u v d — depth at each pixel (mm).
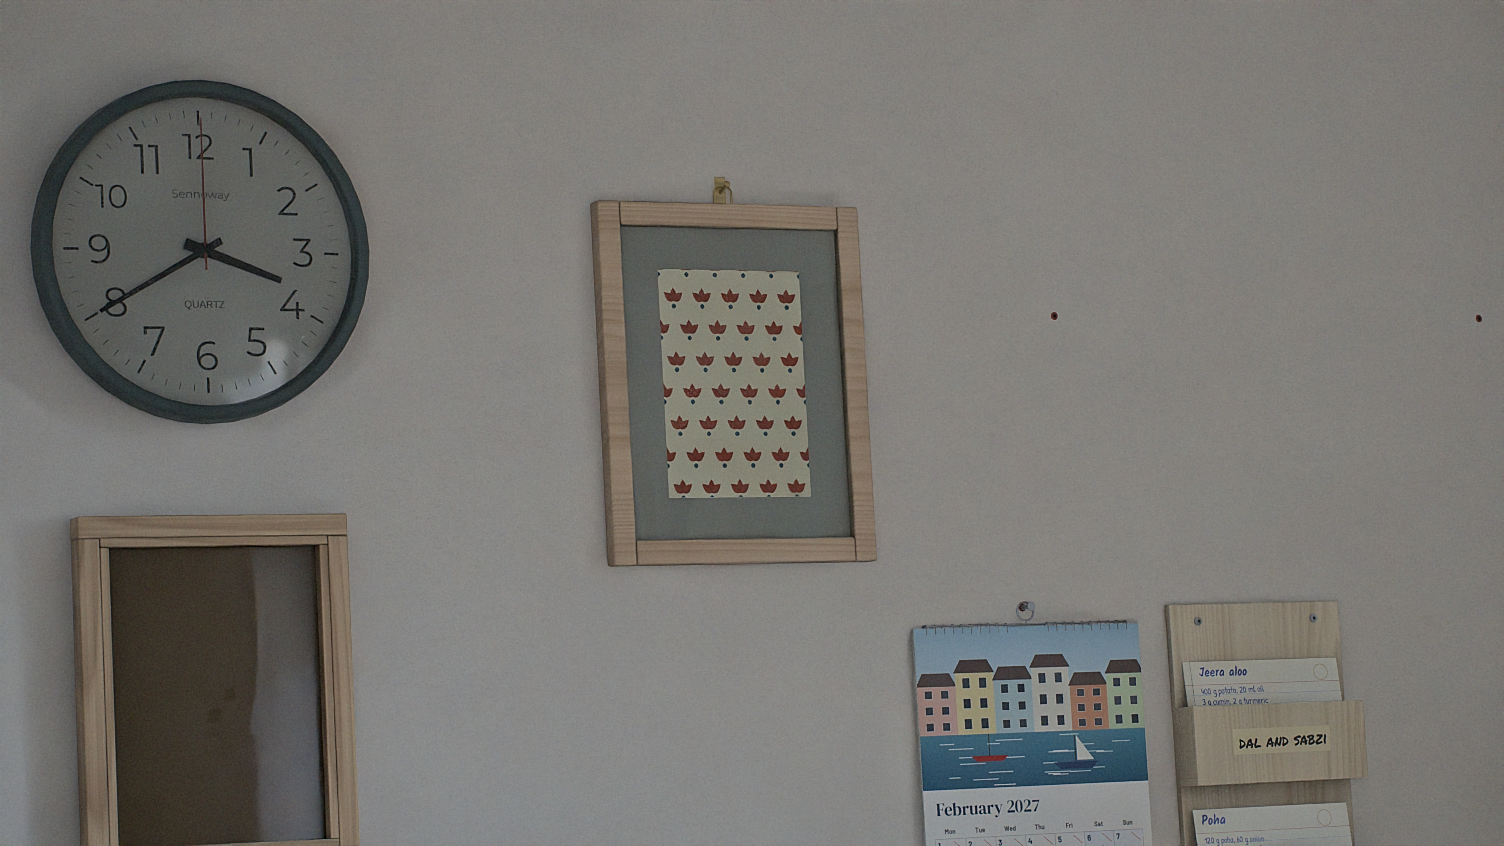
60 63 3018
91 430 2992
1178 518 3408
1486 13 3622
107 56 3035
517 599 3128
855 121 3317
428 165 3141
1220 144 3475
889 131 3330
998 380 3346
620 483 3161
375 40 3135
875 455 3285
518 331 3157
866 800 3241
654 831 3154
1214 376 3442
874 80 3330
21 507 2961
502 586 3124
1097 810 3327
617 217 3189
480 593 3115
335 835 3008
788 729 3218
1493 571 3546
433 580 3099
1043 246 3382
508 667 3117
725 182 3239
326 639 3023
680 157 3241
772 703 3215
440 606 3098
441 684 3091
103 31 3037
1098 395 3388
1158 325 3423
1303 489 3468
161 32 3057
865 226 3309
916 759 3266
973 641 3295
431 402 3117
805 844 3212
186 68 3062
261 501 3045
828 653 3243
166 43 3058
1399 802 3471
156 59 3053
